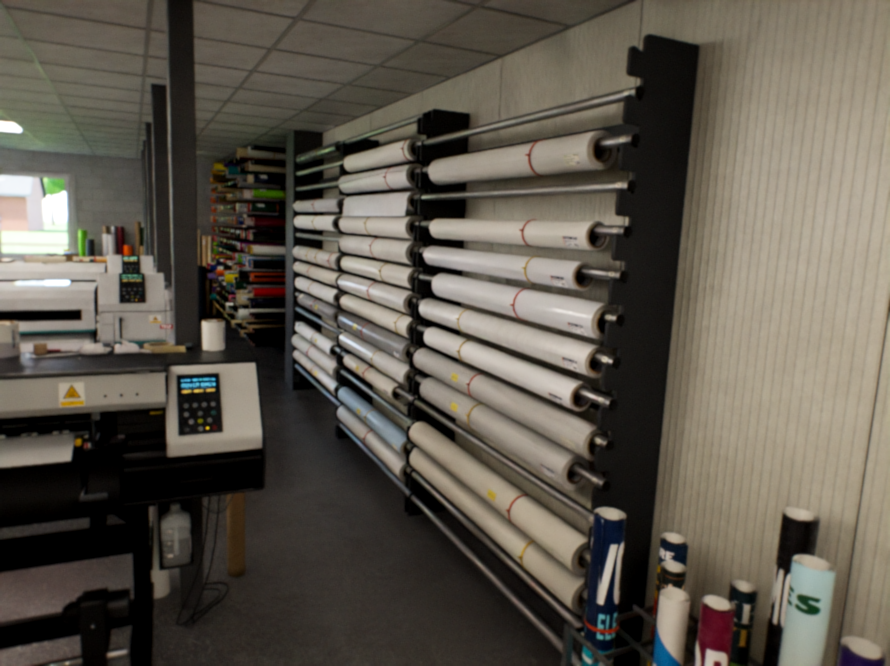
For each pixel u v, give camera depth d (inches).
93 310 156.32
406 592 123.66
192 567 114.77
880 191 66.71
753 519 81.76
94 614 87.86
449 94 155.40
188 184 104.67
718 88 84.60
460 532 148.96
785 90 76.00
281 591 122.20
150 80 171.75
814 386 73.85
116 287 160.24
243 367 97.78
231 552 125.50
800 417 75.53
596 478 92.92
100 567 127.79
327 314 213.46
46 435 93.91
